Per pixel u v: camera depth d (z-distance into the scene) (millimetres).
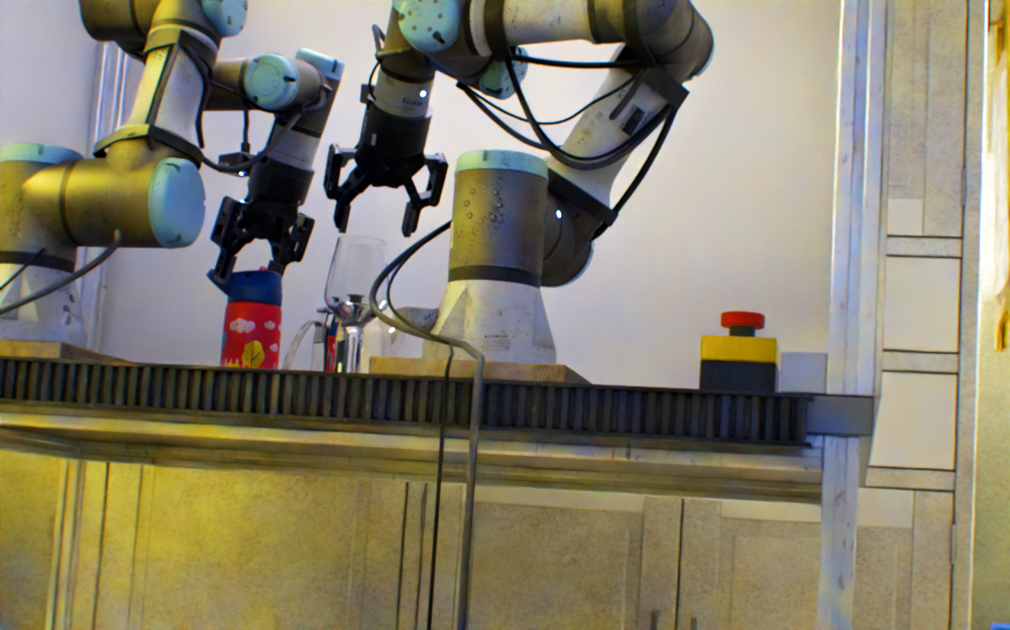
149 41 1726
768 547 2632
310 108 1974
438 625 2711
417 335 1518
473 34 1646
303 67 1965
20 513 2879
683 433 1406
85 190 1643
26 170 1667
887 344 2641
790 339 2374
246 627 2773
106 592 2826
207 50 1727
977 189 2650
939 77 2687
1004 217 2782
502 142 2505
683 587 2646
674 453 1444
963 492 2586
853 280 1433
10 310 1584
